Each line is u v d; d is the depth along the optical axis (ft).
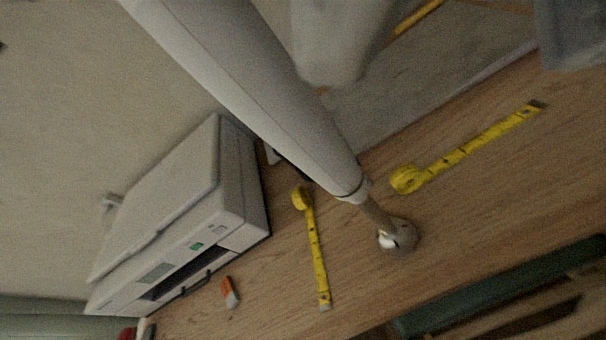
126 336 1.520
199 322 1.448
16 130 1.729
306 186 1.514
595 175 0.770
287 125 0.406
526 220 0.803
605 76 0.894
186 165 1.619
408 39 1.562
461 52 1.243
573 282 1.381
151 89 1.756
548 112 0.935
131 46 1.554
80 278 3.057
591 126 0.840
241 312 1.298
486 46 1.172
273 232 1.474
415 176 1.012
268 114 0.383
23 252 2.520
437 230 0.940
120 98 1.745
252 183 1.637
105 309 1.519
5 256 2.495
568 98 0.923
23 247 2.474
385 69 1.540
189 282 1.569
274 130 0.412
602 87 0.882
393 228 0.898
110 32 1.484
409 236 0.917
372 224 1.116
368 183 1.192
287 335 1.078
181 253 1.324
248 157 1.852
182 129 2.033
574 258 1.350
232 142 1.765
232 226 1.276
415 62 1.408
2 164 1.866
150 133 1.983
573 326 0.821
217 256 1.440
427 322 1.559
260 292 1.293
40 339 3.070
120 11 1.431
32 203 2.156
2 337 2.843
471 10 1.362
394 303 0.897
